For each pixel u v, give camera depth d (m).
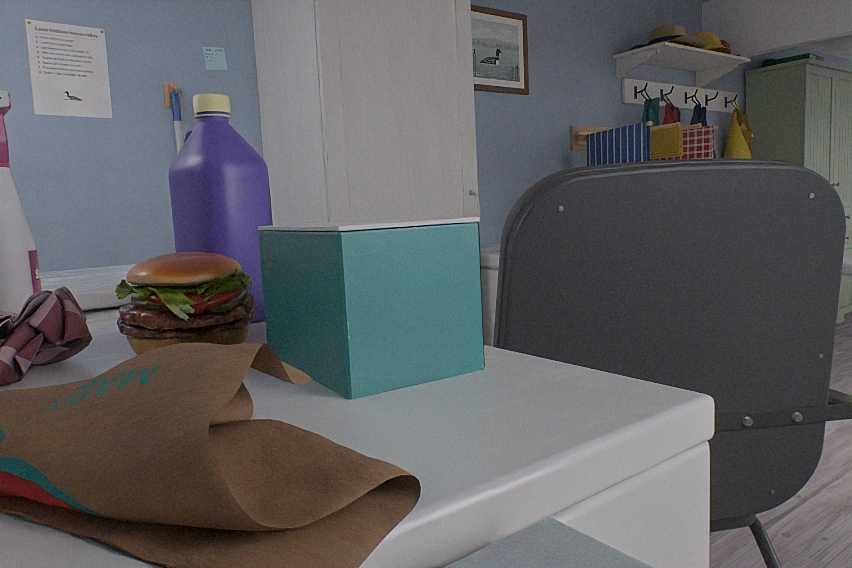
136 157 2.061
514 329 0.970
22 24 1.853
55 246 1.941
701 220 0.952
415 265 0.433
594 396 0.395
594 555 0.237
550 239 0.935
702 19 3.956
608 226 0.939
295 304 0.482
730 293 0.993
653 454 0.350
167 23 2.091
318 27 1.874
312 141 1.982
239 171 0.700
